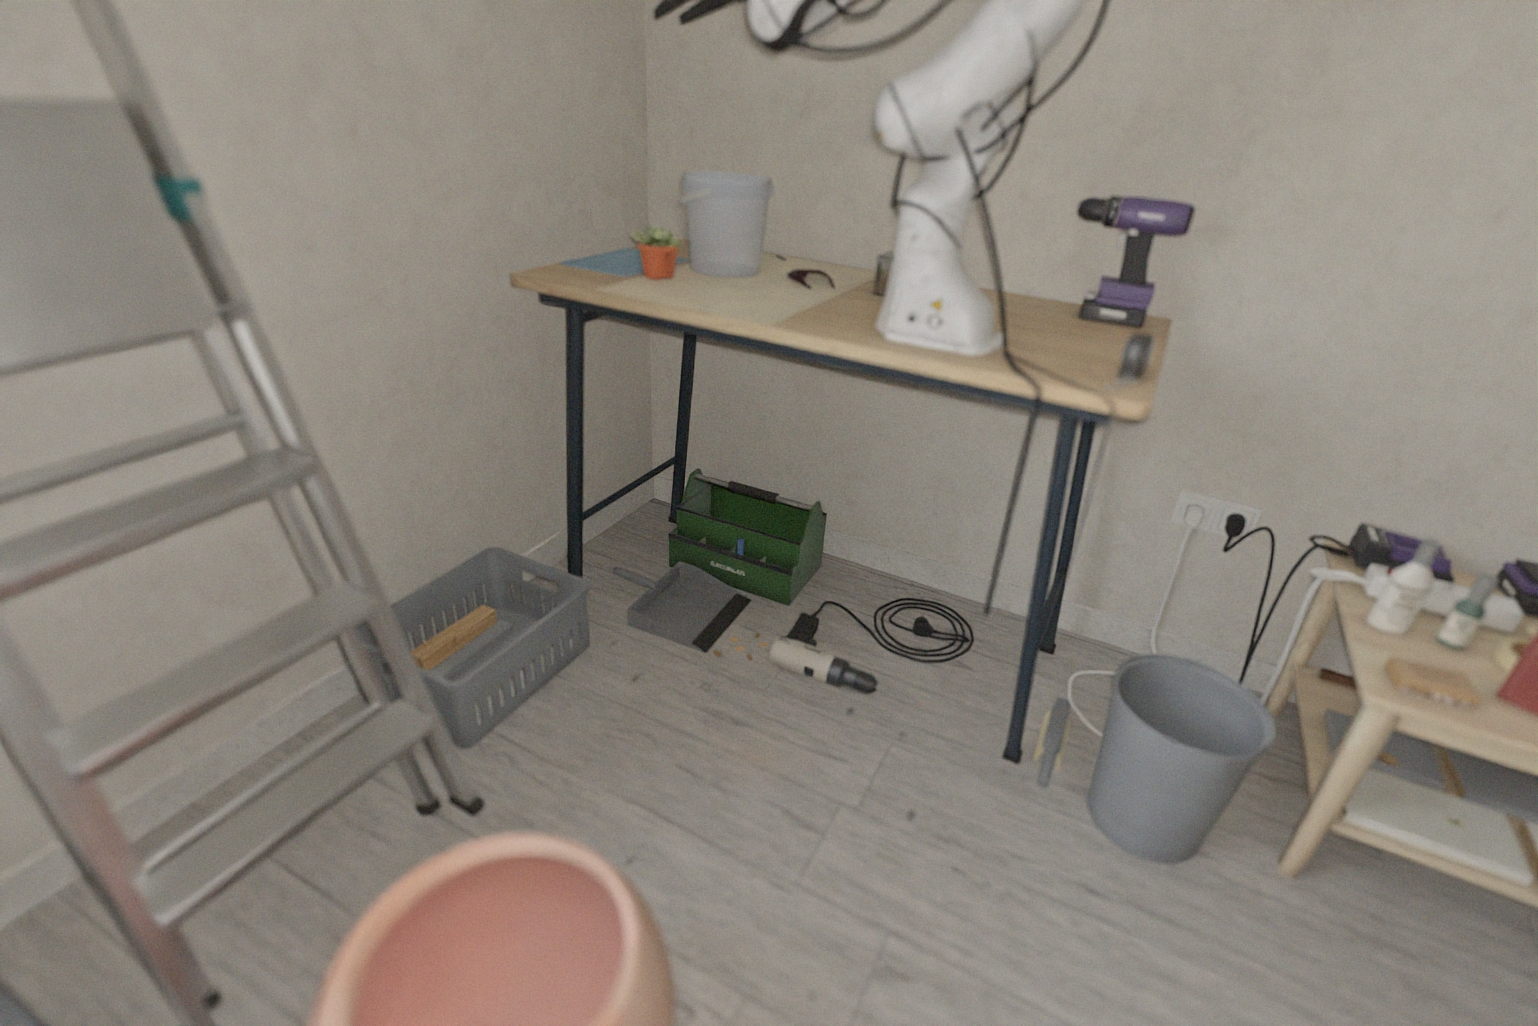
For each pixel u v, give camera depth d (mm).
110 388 1078
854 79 1670
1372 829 1277
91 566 1116
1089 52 1459
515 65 1535
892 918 1236
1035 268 1655
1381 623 1296
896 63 1619
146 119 918
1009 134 1221
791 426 2099
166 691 952
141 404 1117
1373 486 1530
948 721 1638
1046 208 1599
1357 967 1215
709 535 2029
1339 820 1293
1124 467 1737
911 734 1598
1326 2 1283
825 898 1260
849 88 1682
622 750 1509
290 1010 1060
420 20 1335
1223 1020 1130
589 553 2124
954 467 1927
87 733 886
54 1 922
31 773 847
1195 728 1432
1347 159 1351
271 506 1333
